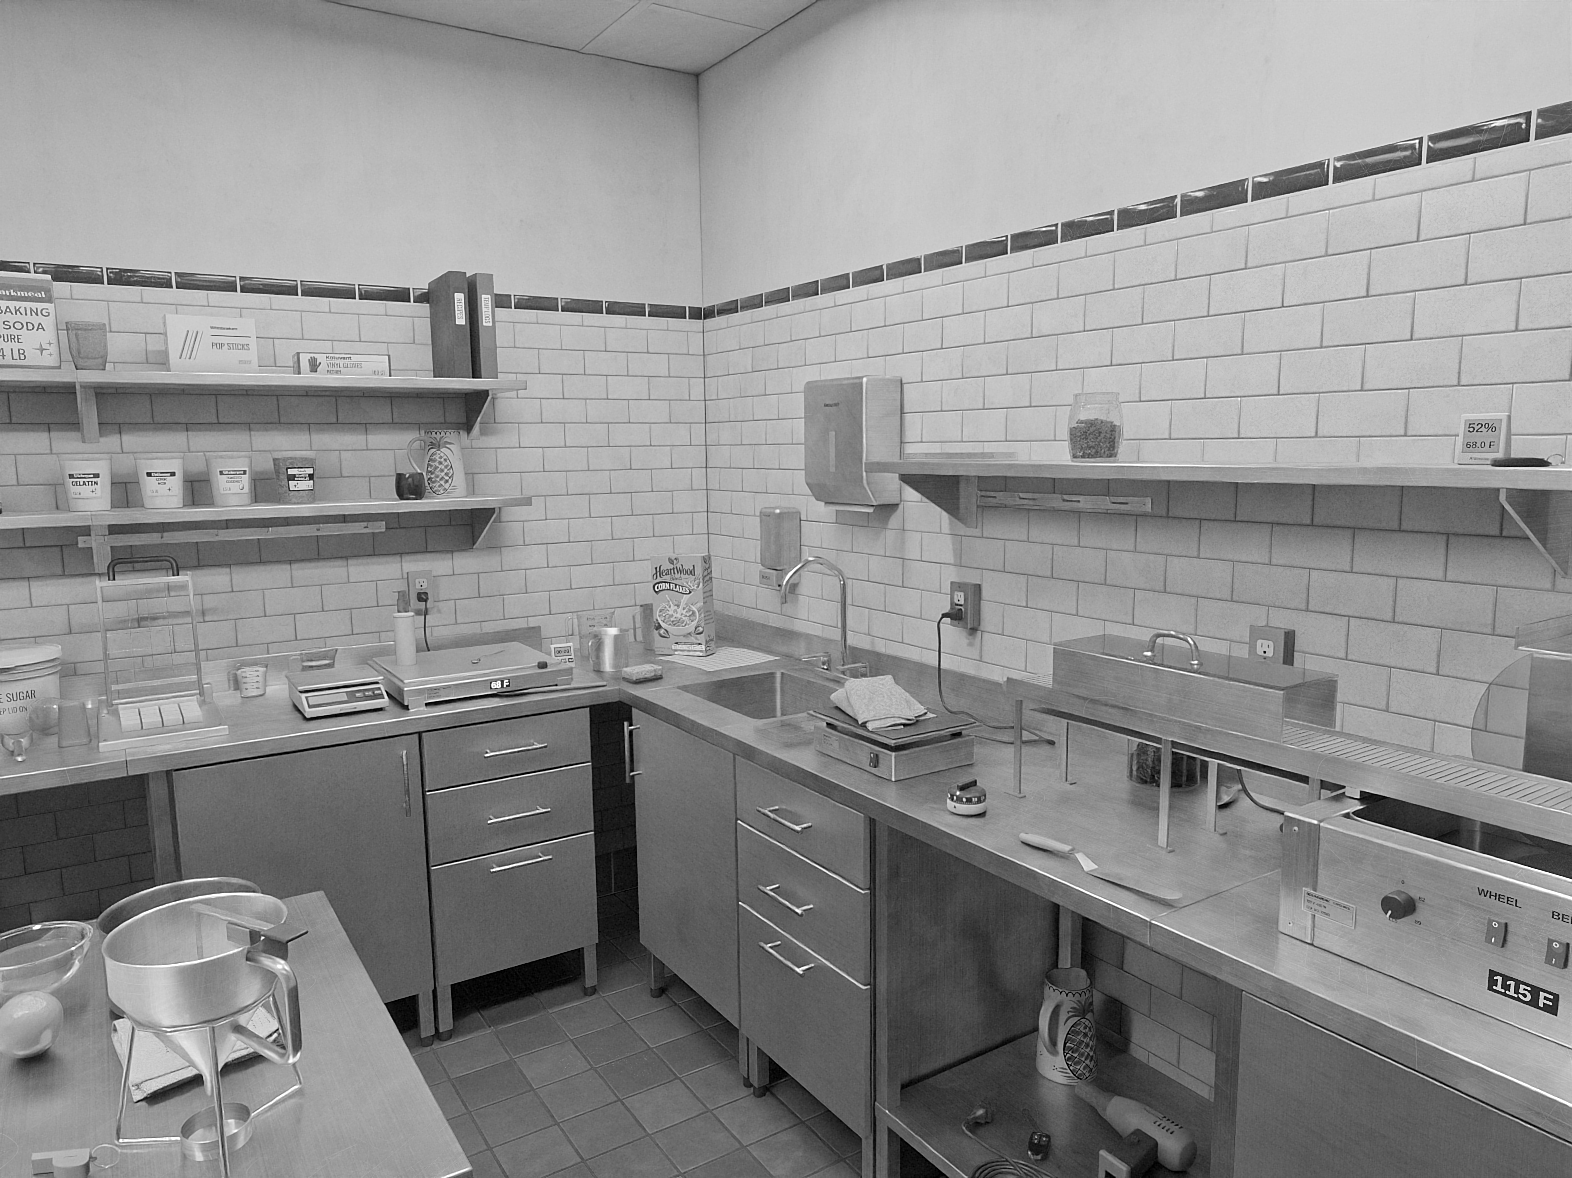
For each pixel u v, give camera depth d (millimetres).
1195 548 2120
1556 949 1153
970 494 2642
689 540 3764
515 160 3289
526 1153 2375
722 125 3485
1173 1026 2266
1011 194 2451
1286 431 1938
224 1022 968
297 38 2929
